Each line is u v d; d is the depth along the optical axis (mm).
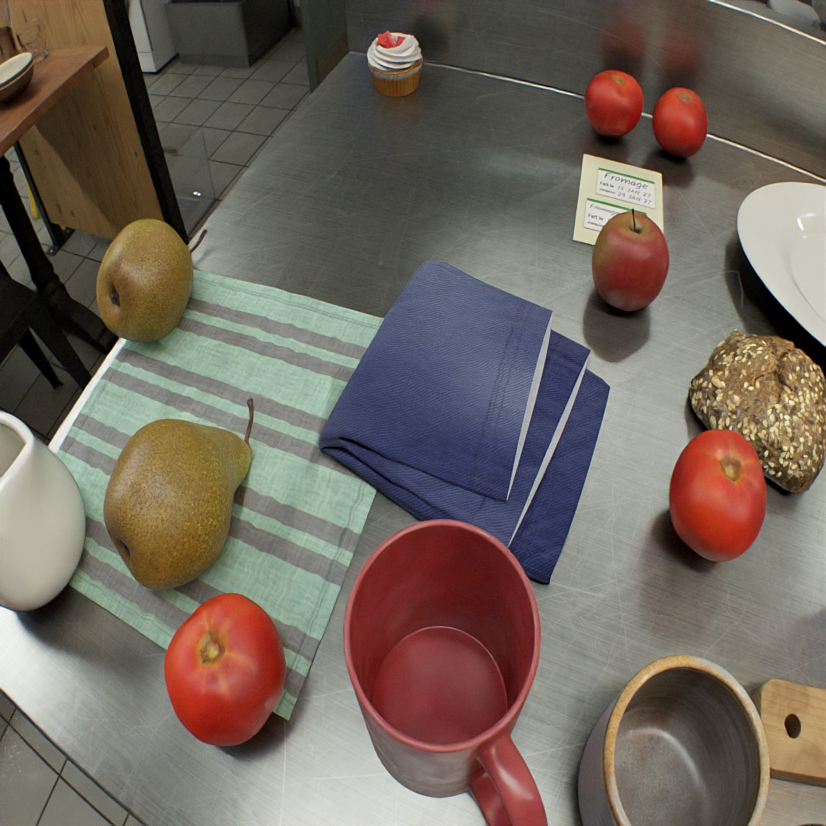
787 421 337
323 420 401
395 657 310
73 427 409
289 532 357
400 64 615
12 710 1138
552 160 561
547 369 404
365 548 350
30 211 2251
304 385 418
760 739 210
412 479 361
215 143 2374
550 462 367
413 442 374
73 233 2115
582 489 356
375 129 605
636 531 345
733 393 360
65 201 1865
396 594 276
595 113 554
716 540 293
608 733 220
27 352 1518
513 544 337
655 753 264
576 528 349
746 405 352
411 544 252
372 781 278
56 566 312
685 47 545
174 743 289
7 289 1222
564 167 554
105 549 353
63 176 1775
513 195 530
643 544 340
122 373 435
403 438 375
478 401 389
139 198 1684
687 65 556
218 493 314
